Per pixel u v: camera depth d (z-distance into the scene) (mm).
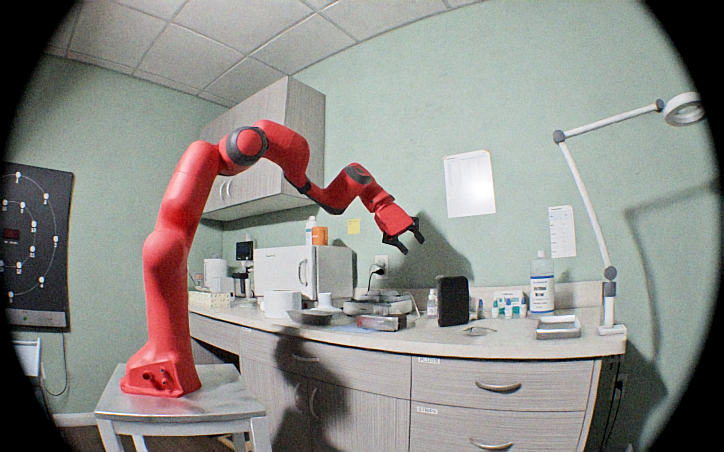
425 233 1459
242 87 2224
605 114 999
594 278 1007
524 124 1221
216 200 1934
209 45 1651
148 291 626
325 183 1833
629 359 859
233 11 1388
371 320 988
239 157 743
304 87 1753
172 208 685
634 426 763
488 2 1318
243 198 1751
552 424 576
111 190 1677
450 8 1430
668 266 807
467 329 836
